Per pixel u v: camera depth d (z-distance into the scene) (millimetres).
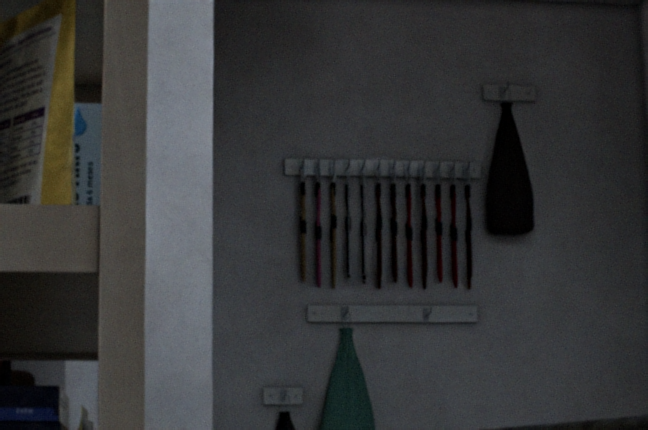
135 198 1683
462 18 5824
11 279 1805
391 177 5631
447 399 5559
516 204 5578
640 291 5730
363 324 5566
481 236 5683
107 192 1680
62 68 1807
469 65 5795
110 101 1698
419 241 5648
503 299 5653
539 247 5706
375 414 5515
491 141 5753
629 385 5660
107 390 1642
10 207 1675
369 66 5740
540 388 5613
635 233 5767
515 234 5702
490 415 5570
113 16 1716
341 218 5624
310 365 5514
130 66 1708
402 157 5696
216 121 5625
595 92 5845
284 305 5540
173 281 3461
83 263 1675
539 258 5699
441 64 5780
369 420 5384
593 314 5689
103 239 1670
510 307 5651
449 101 5759
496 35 5831
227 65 5668
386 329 5574
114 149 1689
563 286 5692
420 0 5814
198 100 3542
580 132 5808
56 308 2079
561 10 5886
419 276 5625
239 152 5616
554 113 5807
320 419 5485
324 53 5726
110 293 1661
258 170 5614
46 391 1690
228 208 5574
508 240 5695
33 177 1790
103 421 1636
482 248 5676
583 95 5836
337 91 5707
